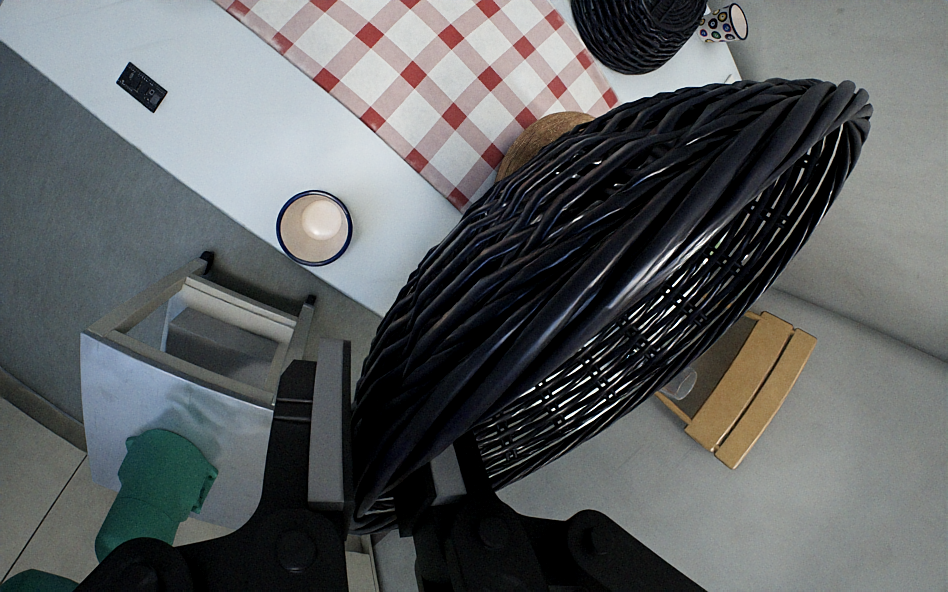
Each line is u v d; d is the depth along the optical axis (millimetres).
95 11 108
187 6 143
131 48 137
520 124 269
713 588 453
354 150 236
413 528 51
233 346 635
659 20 211
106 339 332
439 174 263
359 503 53
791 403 553
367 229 262
